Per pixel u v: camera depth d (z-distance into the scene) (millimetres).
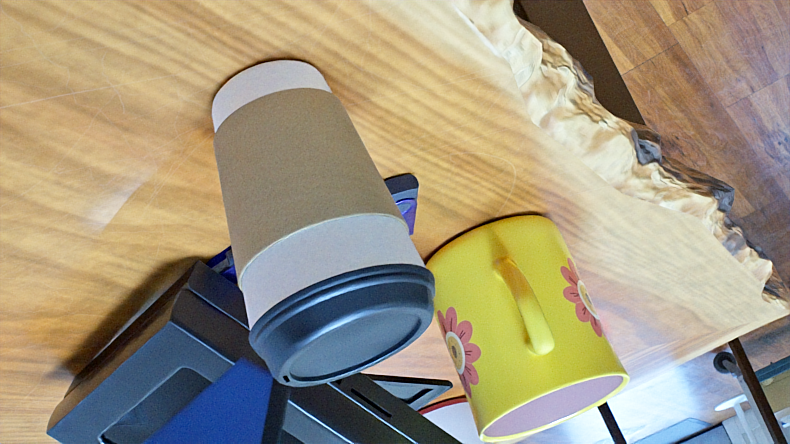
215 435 86
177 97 413
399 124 488
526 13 876
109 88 394
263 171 385
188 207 489
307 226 370
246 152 392
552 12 883
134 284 538
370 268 363
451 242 620
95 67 380
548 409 653
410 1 410
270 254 373
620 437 4152
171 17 371
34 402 627
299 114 395
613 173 627
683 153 2769
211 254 538
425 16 421
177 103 416
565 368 579
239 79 407
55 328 551
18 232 459
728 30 2269
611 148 599
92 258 500
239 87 406
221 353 511
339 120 402
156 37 377
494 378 590
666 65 2312
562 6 889
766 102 2665
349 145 396
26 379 594
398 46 433
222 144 403
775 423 4273
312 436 534
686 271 840
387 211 384
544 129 543
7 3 338
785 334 5144
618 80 865
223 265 540
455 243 617
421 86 466
